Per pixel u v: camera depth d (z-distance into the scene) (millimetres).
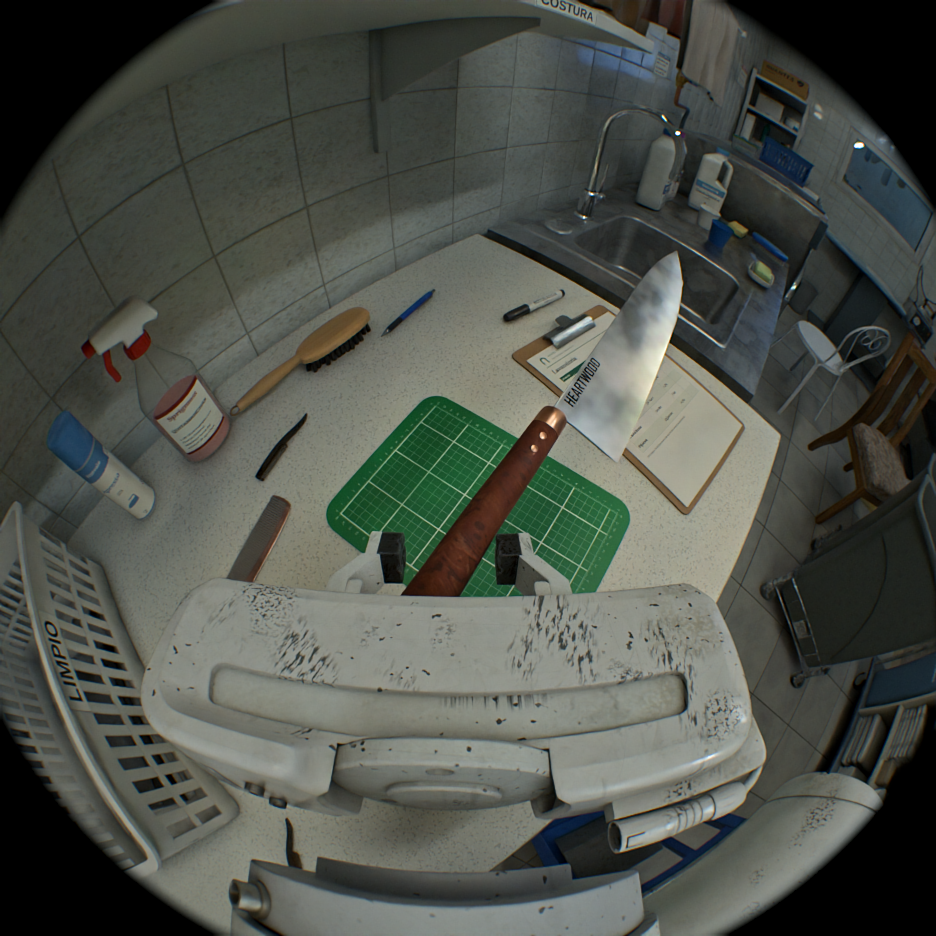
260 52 182
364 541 406
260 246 426
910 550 510
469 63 378
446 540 166
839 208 1462
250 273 445
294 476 441
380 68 301
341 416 485
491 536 169
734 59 697
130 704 262
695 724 77
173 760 248
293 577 383
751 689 1044
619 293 650
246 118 257
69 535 373
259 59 191
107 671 225
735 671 89
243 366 547
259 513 416
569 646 107
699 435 495
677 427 499
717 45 231
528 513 431
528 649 106
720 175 924
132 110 125
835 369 1350
